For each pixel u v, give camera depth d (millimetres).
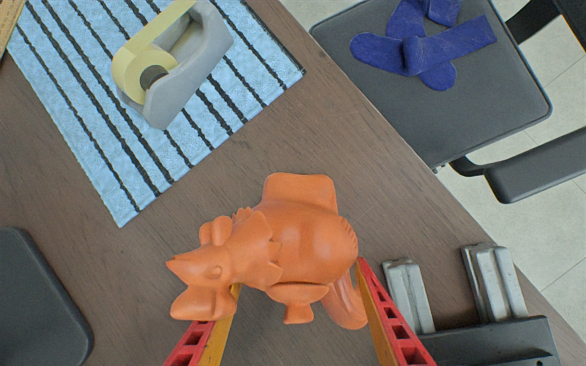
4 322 289
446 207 258
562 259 897
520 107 523
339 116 278
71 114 312
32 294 288
